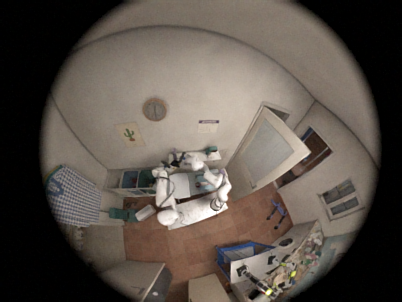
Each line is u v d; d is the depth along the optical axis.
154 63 0.474
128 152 1.062
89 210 0.397
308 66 0.304
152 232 1.254
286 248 0.881
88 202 0.425
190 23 0.274
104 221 0.689
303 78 0.592
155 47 0.381
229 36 0.417
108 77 0.374
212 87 0.777
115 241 0.801
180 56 0.496
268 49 0.418
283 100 1.062
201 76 0.672
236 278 0.480
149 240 1.121
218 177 0.770
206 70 0.638
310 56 0.195
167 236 1.288
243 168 1.658
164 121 0.918
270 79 0.786
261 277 0.492
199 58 0.545
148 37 0.301
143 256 0.841
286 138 0.827
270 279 0.386
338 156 0.823
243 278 0.473
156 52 0.414
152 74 0.535
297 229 1.266
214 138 1.352
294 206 1.730
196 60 0.553
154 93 0.663
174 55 0.477
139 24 0.178
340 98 0.282
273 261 0.572
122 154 1.046
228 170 2.260
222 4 0.102
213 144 1.454
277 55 0.447
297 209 1.620
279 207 1.906
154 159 1.344
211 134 1.272
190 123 1.041
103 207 0.795
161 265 0.769
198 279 0.713
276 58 0.522
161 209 1.636
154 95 0.677
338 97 0.301
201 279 0.710
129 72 0.441
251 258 0.685
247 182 1.539
